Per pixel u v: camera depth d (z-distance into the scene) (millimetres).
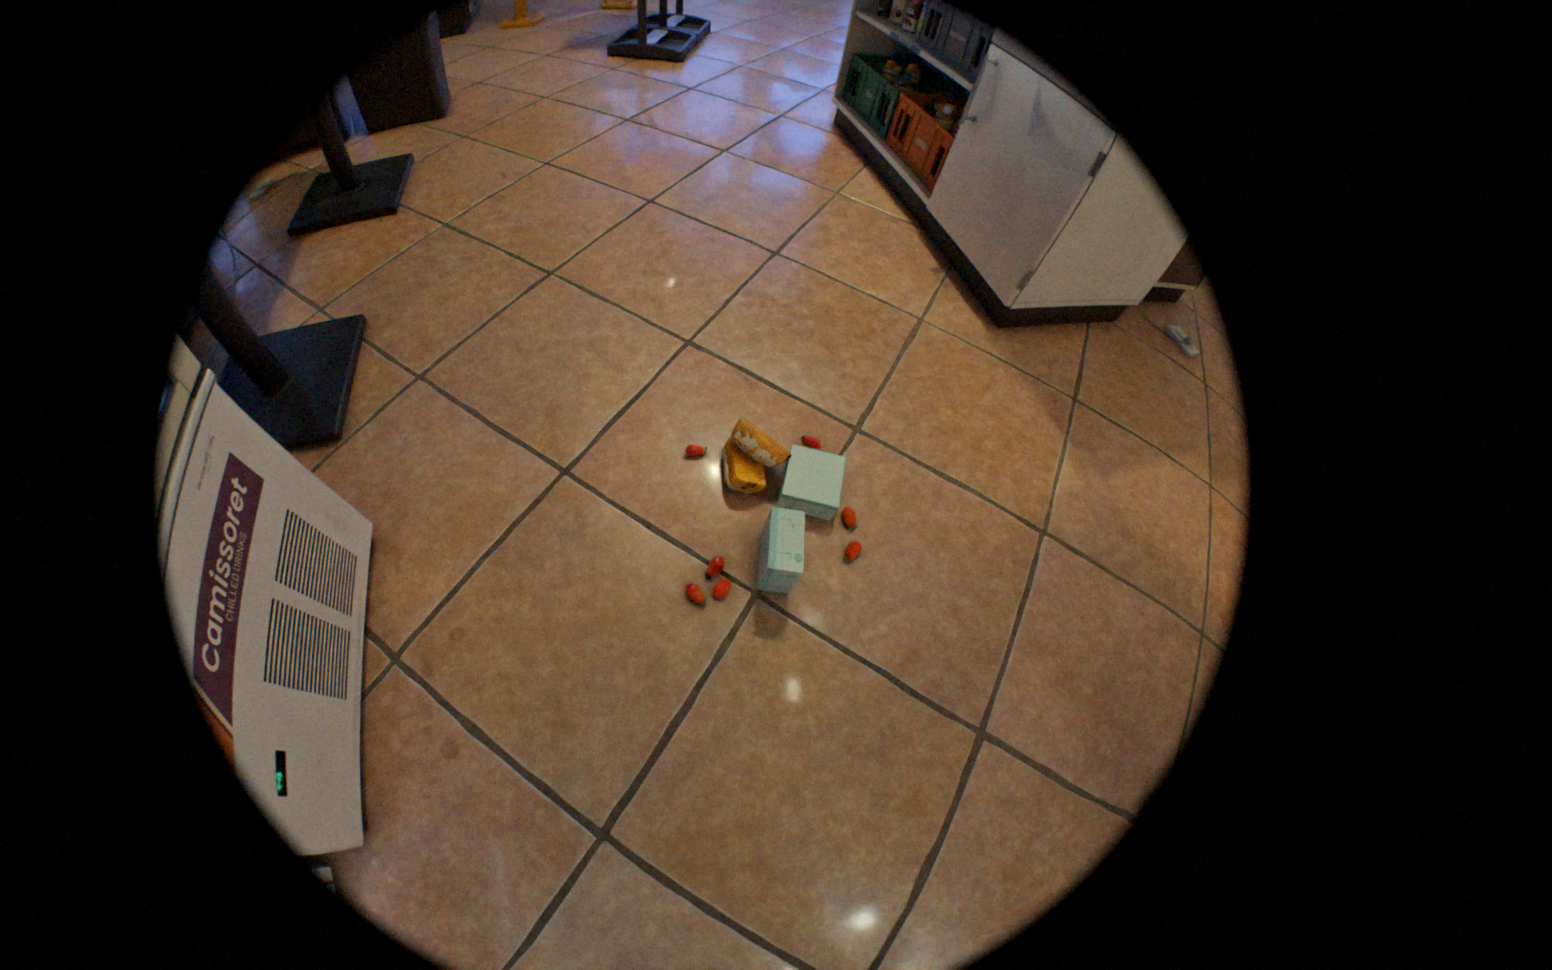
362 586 743
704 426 1025
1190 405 1170
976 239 1192
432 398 1025
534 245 1305
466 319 1149
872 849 662
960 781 713
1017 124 959
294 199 1440
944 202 1276
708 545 892
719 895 626
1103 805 687
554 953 572
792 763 720
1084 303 1190
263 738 450
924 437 1043
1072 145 837
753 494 950
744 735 737
